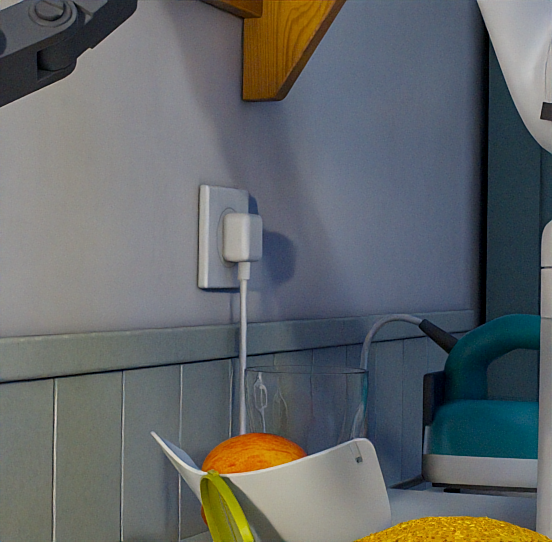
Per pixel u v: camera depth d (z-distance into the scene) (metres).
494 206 1.989
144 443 1.131
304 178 1.442
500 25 0.893
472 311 1.970
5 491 0.956
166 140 1.172
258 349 1.314
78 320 1.050
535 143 1.968
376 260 1.643
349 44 1.554
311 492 0.632
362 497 0.636
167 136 1.173
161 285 1.167
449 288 1.910
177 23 1.186
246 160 1.315
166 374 1.164
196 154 1.222
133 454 1.115
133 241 1.124
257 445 0.893
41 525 0.997
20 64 0.327
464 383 1.271
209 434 1.238
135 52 1.122
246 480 0.635
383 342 1.651
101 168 1.077
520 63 0.902
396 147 1.702
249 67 1.296
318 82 1.473
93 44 0.343
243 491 0.640
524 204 1.973
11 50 0.323
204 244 1.222
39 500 0.994
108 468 1.080
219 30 1.259
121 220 1.106
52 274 1.017
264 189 1.352
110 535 1.084
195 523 1.215
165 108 1.169
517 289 1.976
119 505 1.096
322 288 1.491
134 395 1.115
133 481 1.116
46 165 1.008
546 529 0.895
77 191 1.046
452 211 1.918
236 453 0.891
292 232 1.416
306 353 1.437
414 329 1.734
